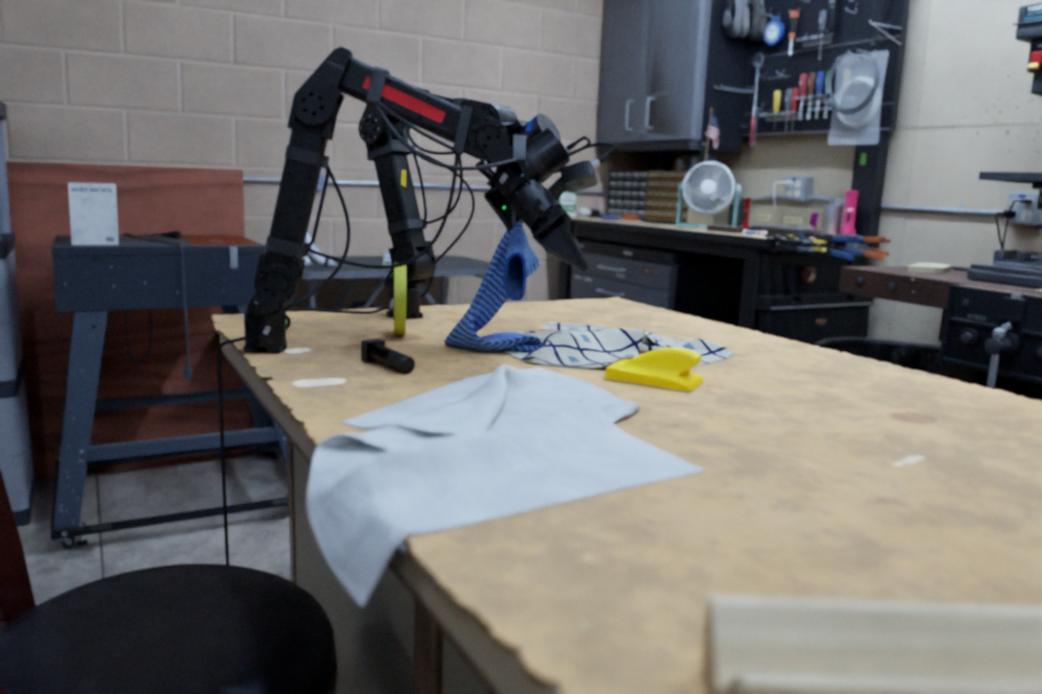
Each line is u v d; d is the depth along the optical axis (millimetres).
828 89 2952
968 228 2705
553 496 671
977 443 870
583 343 1250
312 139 1121
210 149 3158
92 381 2439
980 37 2617
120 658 874
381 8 3377
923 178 2841
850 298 2965
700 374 1156
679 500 676
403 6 3421
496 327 1472
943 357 2082
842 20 3005
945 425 938
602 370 1156
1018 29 2064
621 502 667
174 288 2520
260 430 2711
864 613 415
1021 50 2502
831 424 924
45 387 2994
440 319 1534
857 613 415
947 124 2745
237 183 3210
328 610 1337
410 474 680
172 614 972
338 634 1289
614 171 4027
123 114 2983
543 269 4027
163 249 2480
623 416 903
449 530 599
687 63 3365
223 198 3194
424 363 1153
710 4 3283
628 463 760
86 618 948
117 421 3142
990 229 2637
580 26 3859
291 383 1009
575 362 1191
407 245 1484
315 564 1397
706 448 818
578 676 424
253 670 865
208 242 2666
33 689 808
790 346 1406
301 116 1097
